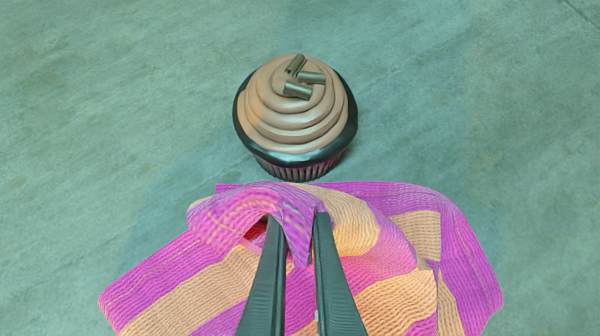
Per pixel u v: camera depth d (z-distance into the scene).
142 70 0.283
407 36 0.295
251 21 0.300
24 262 0.230
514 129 0.264
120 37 0.295
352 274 0.197
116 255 0.232
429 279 0.184
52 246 0.234
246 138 0.220
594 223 0.239
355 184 0.245
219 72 0.282
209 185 0.249
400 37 0.295
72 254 0.232
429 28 0.298
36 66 0.285
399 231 0.163
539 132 0.264
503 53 0.289
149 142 0.261
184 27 0.298
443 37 0.295
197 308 0.203
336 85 0.219
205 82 0.279
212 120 0.267
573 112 0.270
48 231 0.237
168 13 0.304
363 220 0.149
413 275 0.181
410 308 0.185
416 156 0.257
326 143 0.216
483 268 0.222
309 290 0.203
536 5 0.307
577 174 0.252
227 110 0.270
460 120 0.267
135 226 0.239
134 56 0.288
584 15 0.304
